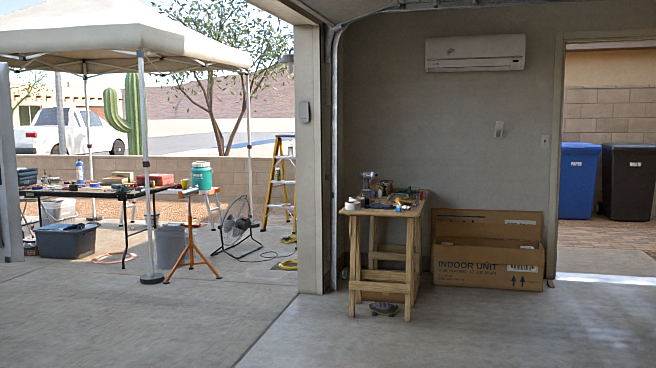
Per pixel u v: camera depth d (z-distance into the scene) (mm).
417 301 4227
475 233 4765
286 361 3231
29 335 3655
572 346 3392
